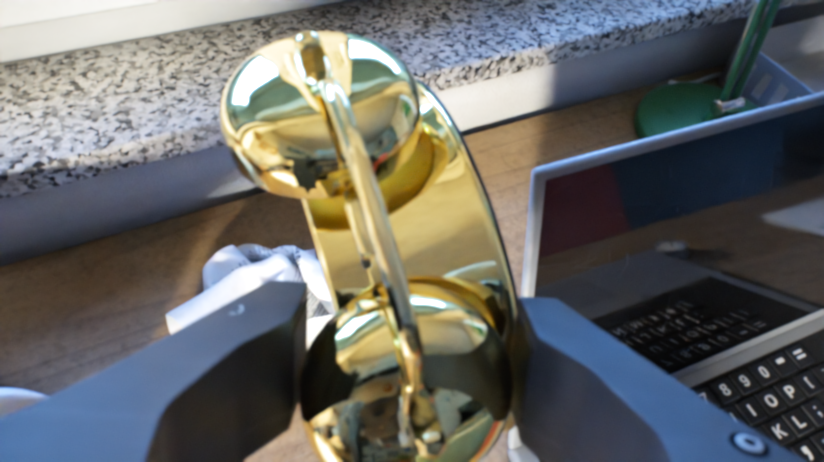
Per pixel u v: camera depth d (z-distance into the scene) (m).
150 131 0.427
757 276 0.401
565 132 0.634
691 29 0.623
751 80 0.669
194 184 0.521
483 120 0.637
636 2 0.604
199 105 0.449
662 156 0.292
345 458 0.112
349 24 0.536
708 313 0.402
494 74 0.537
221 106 0.126
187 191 0.523
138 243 0.498
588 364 0.101
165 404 0.081
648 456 0.085
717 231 0.350
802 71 0.741
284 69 0.123
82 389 0.082
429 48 0.522
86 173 0.421
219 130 0.445
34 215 0.469
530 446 0.116
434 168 0.139
